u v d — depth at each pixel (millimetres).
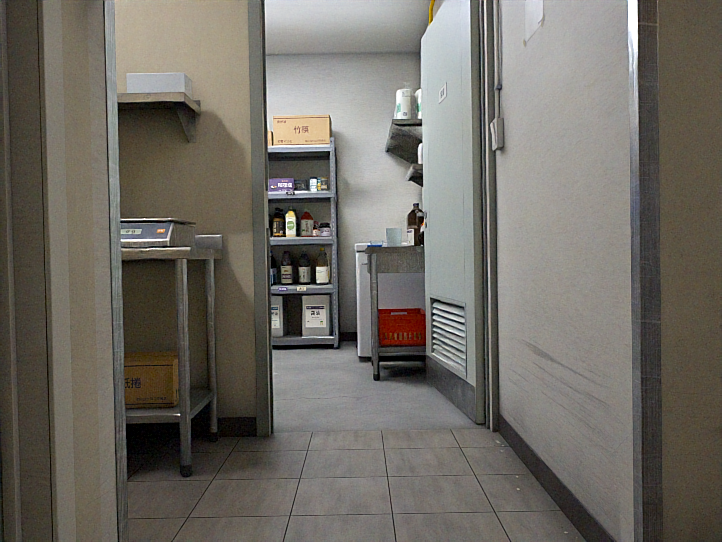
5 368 782
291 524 1698
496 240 2532
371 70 5409
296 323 5452
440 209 3191
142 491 1964
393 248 3630
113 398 1005
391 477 2048
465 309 2773
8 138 785
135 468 2186
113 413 1004
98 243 958
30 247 791
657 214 1238
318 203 5431
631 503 1306
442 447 2360
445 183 3081
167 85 2354
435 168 3278
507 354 2384
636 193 1249
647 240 1239
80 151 902
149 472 2141
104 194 985
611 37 1363
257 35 2515
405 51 5370
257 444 2444
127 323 2546
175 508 1824
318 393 3354
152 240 2110
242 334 2547
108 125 1000
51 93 803
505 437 2419
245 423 2548
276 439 2507
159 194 2536
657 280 1240
